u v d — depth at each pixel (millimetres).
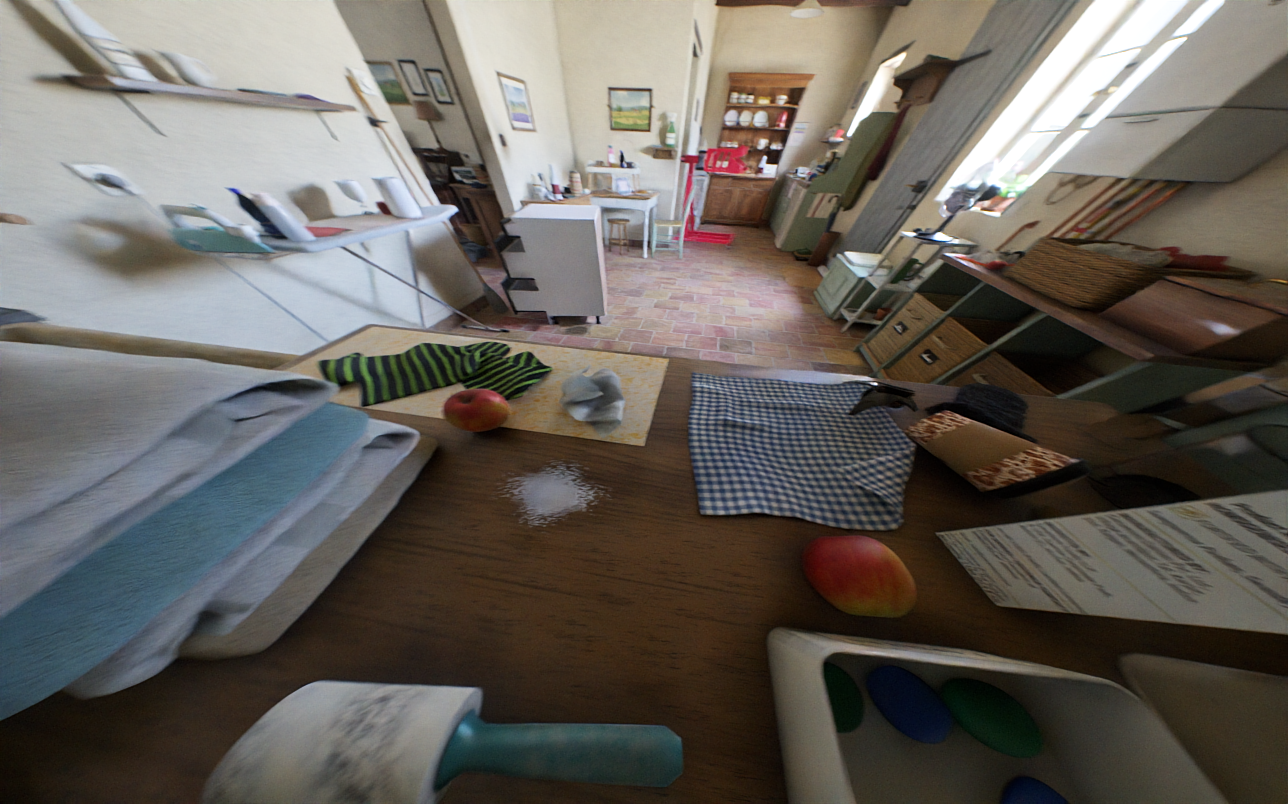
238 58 987
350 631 202
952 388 441
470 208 3728
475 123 2054
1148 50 1251
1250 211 834
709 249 4082
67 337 544
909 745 170
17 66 691
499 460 314
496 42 1962
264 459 185
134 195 852
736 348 2057
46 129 735
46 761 157
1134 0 1330
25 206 732
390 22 2607
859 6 3137
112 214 840
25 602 123
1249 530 133
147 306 926
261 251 907
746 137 4519
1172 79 850
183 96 906
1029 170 1627
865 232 2807
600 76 2697
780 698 174
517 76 2209
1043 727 172
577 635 205
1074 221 1234
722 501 286
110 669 136
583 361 462
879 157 2767
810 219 3735
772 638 197
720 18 3622
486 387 400
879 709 172
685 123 3562
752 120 4345
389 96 3053
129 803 148
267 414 178
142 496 134
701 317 2418
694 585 230
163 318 959
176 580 144
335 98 1246
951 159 1966
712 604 221
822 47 3693
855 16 3464
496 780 157
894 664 197
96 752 160
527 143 2485
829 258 3570
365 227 1151
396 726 144
